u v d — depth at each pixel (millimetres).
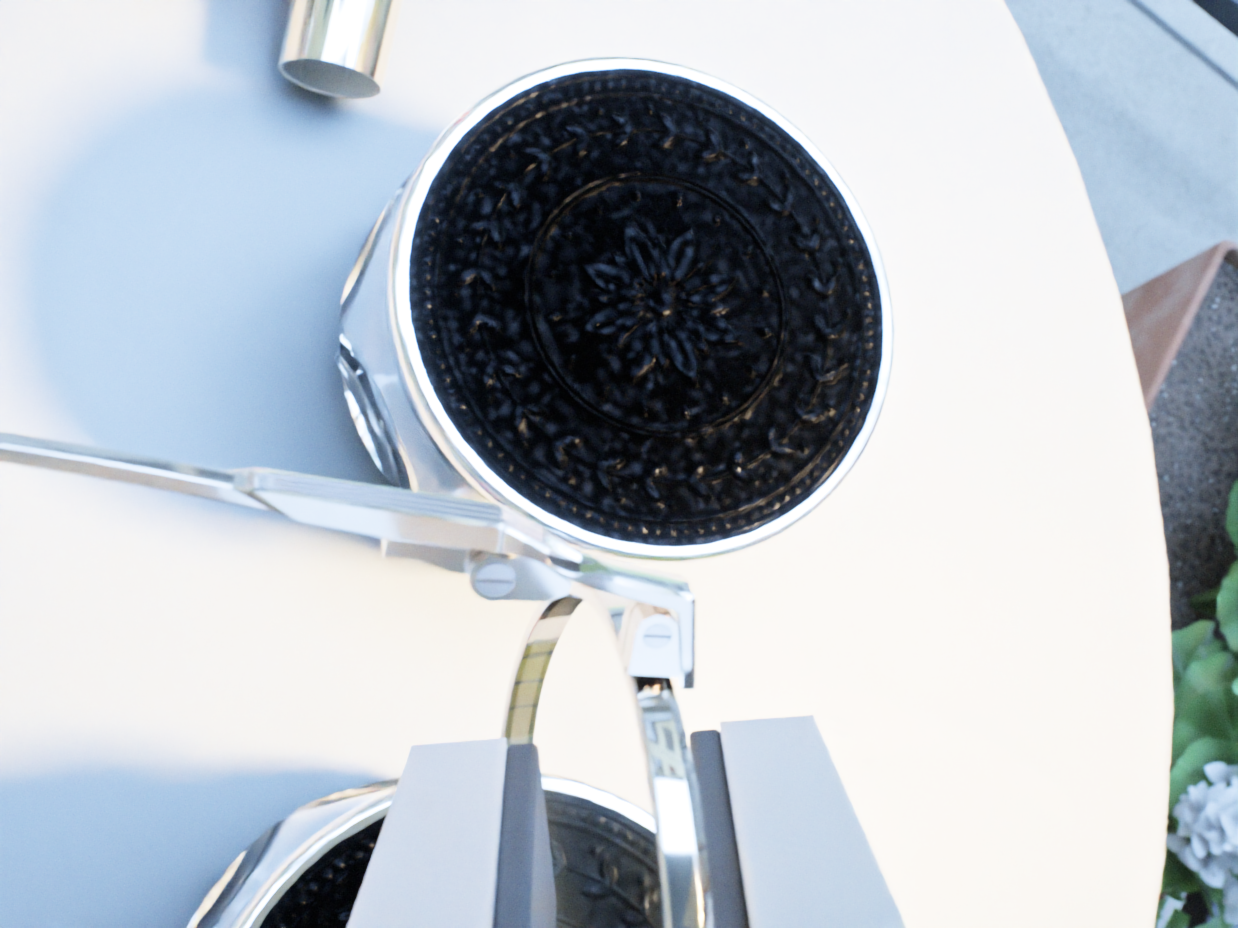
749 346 283
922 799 348
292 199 315
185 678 295
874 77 370
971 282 372
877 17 373
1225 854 910
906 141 371
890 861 343
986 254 375
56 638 287
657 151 282
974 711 356
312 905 242
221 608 299
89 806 286
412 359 260
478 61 334
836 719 343
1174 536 1162
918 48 376
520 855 96
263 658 300
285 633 302
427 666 312
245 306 308
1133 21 1389
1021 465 370
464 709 313
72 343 295
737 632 337
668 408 276
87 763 286
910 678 351
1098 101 1362
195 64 311
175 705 293
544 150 274
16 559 287
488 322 265
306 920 242
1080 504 375
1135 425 384
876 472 355
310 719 302
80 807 285
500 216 269
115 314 299
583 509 267
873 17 372
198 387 303
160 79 308
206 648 297
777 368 284
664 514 273
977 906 350
